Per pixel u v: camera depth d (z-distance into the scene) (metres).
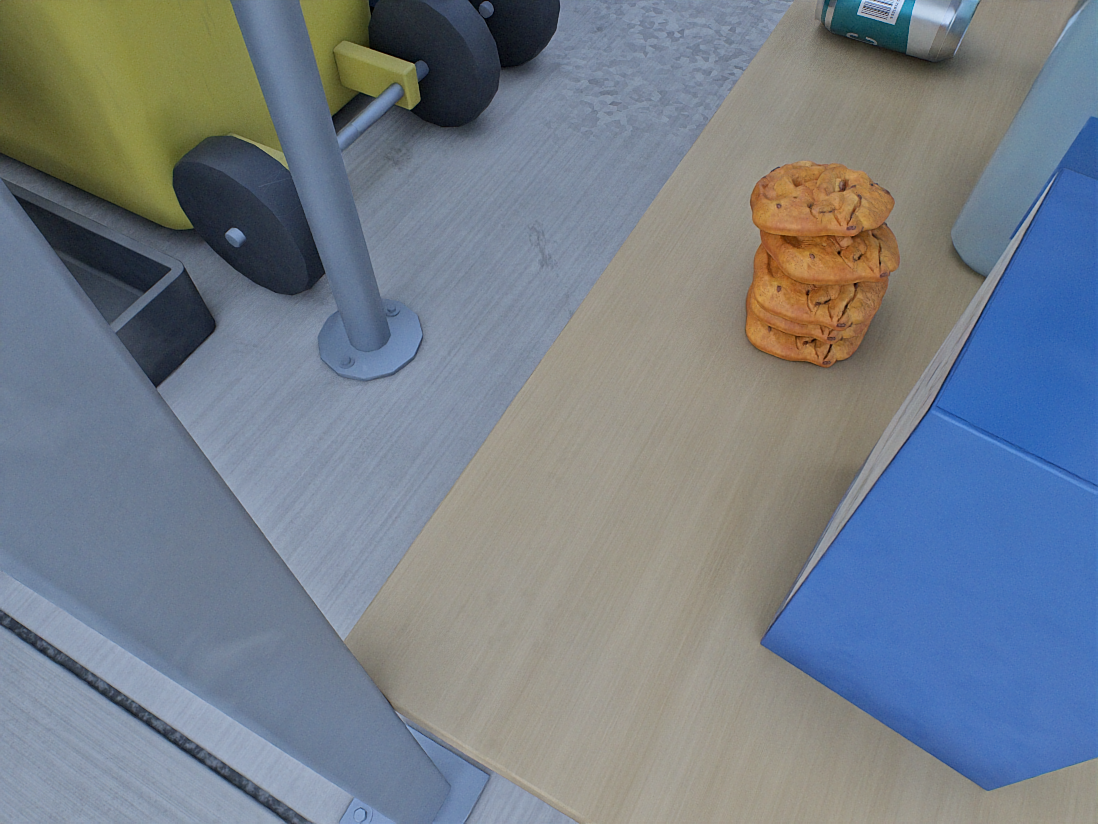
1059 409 0.200
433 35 0.889
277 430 0.746
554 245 0.884
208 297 0.842
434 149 0.980
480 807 0.565
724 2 1.170
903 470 0.223
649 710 0.351
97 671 0.620
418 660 0.364
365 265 0.705
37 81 0.735
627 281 0.497
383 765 0.382
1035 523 0.206
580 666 0.362
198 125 0.785
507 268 0.865
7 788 0.573
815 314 0.418
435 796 0.525
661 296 0.490
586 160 0.967
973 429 0.197
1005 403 0.201
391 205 0.922
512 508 0.408
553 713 0.350
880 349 0.466
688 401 0.445
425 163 0.965
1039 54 0.637
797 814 0.327
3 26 0.686
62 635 0.636
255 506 0.701
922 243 0.516
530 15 0.984
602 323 0.478
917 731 0.332
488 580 0.386
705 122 1.009
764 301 0.426
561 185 0.941
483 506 0.408
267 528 0.689
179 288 0.745
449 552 0.394
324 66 0.912
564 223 0.904
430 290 0.847
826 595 0.298
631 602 0.379
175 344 0.770
